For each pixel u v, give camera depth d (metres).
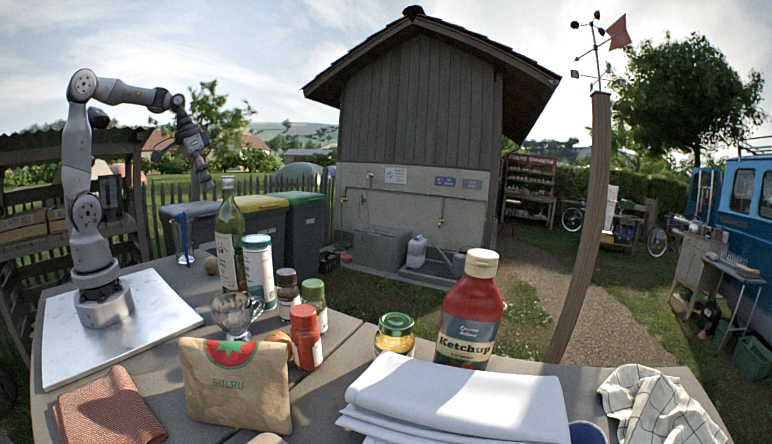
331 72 3.062
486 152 2.712
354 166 3.428
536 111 3.123
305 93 3.281
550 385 0.208
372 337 0.422
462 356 0.286
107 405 0.113
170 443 0.129
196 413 0.176
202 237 1.325
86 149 0.212
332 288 2.363
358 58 2.906
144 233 0.998
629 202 4.972
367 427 0.197
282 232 2.013
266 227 1.842
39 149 0.327
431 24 2.438
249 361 0.224
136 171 0.914
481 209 2.827
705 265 1.197
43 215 0.407
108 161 22.764
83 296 0.211
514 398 0.203
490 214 2.789
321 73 3.181
